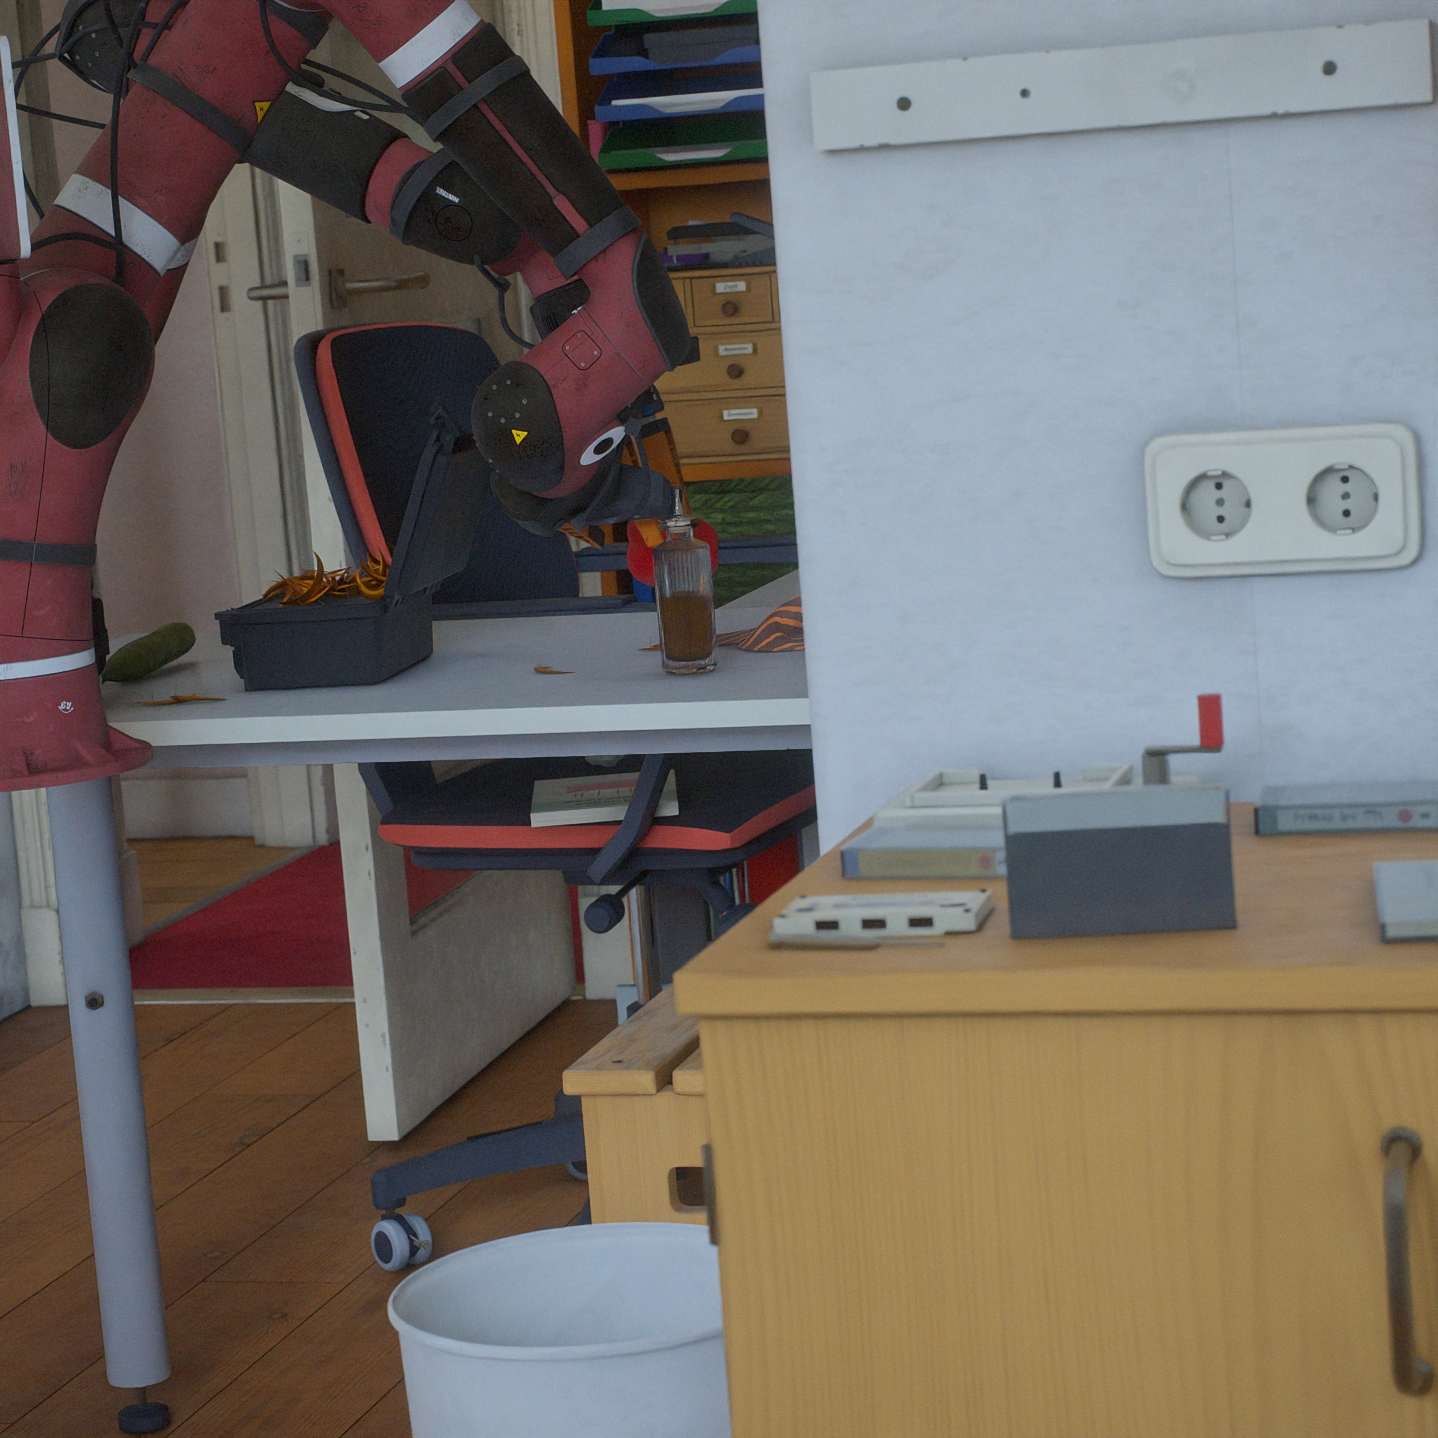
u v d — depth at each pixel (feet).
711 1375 7.072
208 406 22.211
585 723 9.928
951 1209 5.825
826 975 5.779
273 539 21.759
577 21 15.783
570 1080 9.129
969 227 6.985
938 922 5.974
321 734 10.146
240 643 10.708
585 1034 16.673
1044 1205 5.782
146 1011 17.863
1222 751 7.016
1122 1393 5.797
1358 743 6.940
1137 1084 5.709
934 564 7.111
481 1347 7.026
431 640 11.172
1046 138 6.918
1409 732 6.911
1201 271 6.879
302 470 21.890
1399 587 6.872
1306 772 6.976
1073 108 6.835
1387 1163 5.540
